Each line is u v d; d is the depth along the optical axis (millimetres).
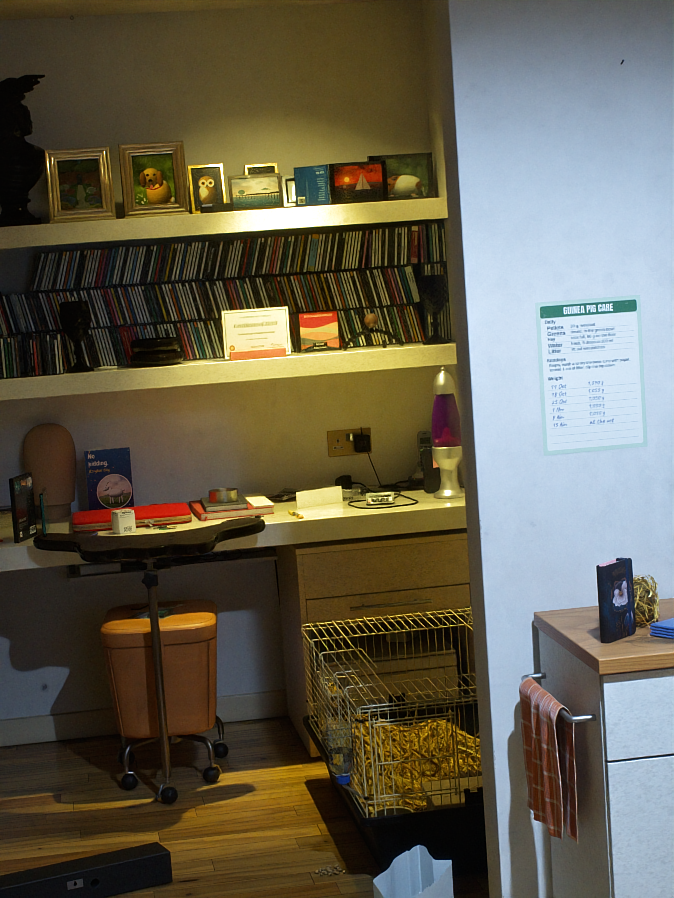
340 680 5659
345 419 6108
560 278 3592
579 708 3391
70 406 5964
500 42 3526
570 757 3369
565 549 3651
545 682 3620
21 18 5790
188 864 4777
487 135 3540
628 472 3654
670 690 3251
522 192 3563
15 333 5727
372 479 6144
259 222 5662
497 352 3588
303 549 5556
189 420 6028
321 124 5995
